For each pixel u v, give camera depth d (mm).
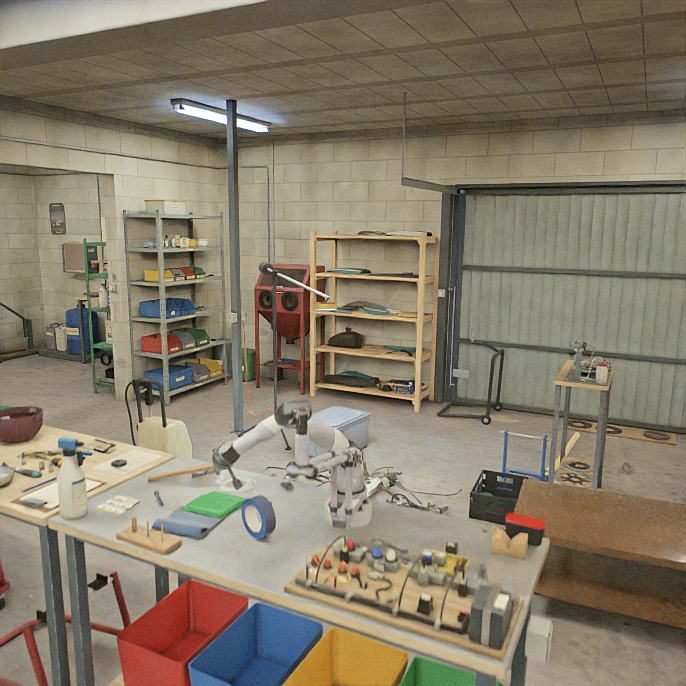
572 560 2988
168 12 2132
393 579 1554
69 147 5210
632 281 5337
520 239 5701
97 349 8095
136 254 6042
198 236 6841
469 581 1510
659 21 2842
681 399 5318
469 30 3002
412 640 1360
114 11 2237
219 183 7042
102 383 6348
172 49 3385
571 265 5539
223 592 2329
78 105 5035
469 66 3677
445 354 6124
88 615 1971
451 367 6120
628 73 3802
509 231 5733
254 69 3803
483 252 5868
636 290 5334
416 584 1533
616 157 5183
